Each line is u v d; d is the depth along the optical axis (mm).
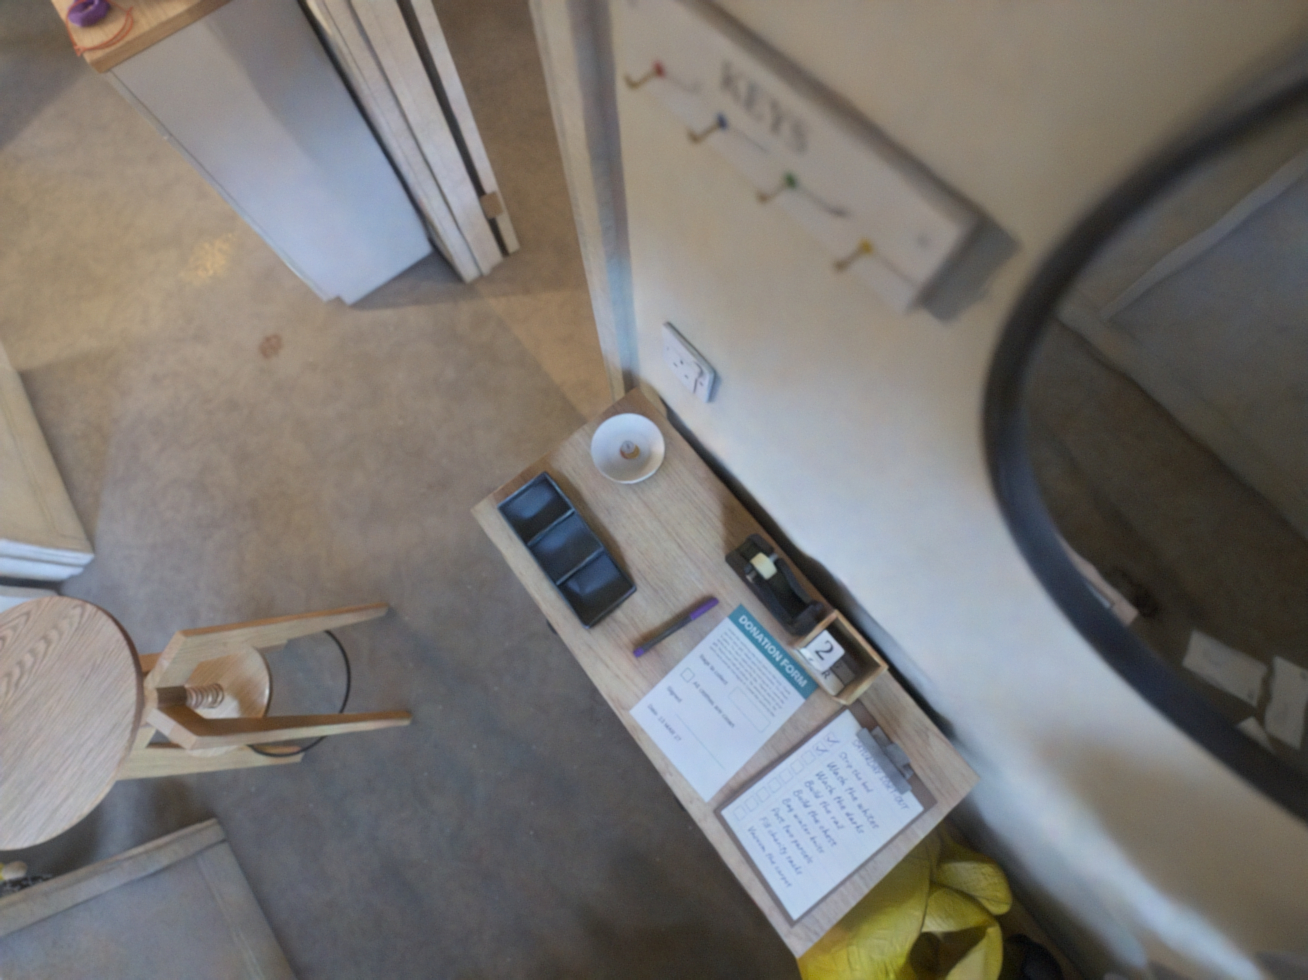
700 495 798
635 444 811
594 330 1799
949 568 461
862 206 277
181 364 1826
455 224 1645
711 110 323
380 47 1135
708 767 691
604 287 684
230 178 1322
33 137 2196
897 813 663
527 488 796
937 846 855
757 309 455
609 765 1414
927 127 236
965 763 679
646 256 569
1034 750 542
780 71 270
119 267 1963
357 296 1859
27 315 1918
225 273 1931
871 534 547
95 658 739
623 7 326
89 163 2131
